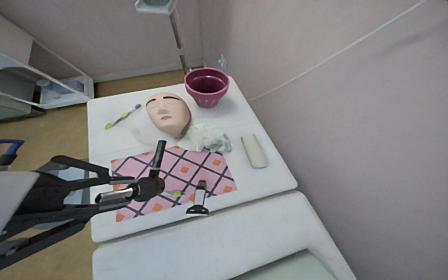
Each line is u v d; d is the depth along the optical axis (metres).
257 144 0.348
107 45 0.965
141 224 0.310
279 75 0.431
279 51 0.395
